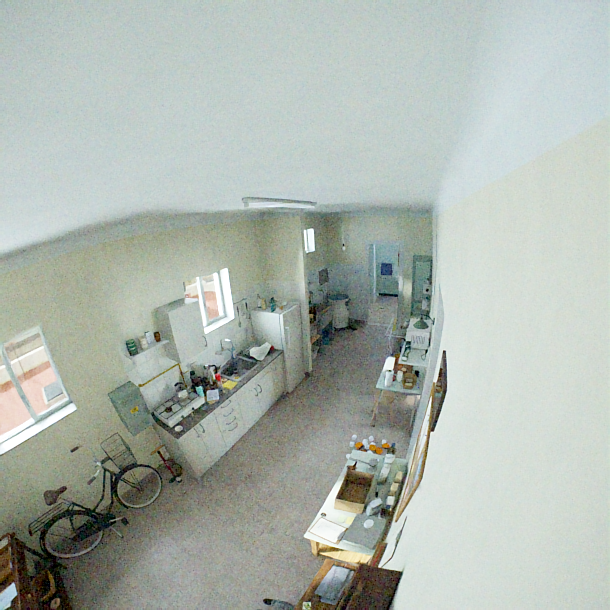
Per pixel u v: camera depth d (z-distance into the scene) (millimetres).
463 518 217
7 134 107
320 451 2910
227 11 100
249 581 1140
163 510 1811
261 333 3998
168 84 204
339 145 623
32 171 230
